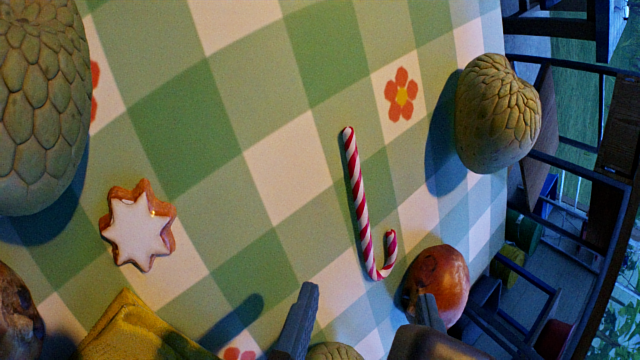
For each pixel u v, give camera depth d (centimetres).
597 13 74.1
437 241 33.7
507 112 21.7
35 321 12.1
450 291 28.5
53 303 13.7
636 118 61.9
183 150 17.1
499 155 23.4
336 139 22.8
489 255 43.8
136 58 14.2
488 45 30.3
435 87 27.1
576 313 145.5
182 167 17.3
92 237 14.8
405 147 26.9
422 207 30.4
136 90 14.6
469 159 26.3
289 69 19.5
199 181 18.1
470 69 25.1
